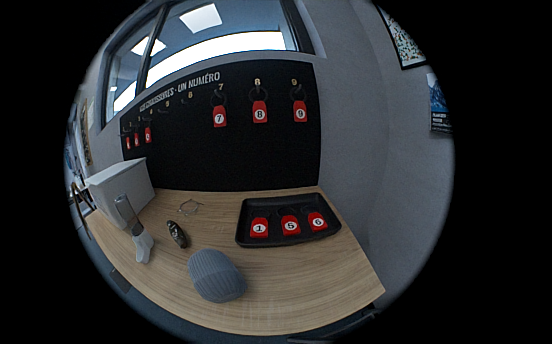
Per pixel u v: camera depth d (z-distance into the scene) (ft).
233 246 0.633
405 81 0.432
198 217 0.887
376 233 1.247
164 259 0.397
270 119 1.086
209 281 0.256
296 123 1.091
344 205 1.510
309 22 0.778
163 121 1.069
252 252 0.589
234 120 1.090
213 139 1.138
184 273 0.356
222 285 0.247
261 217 0.886
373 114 1.108
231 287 0.251
